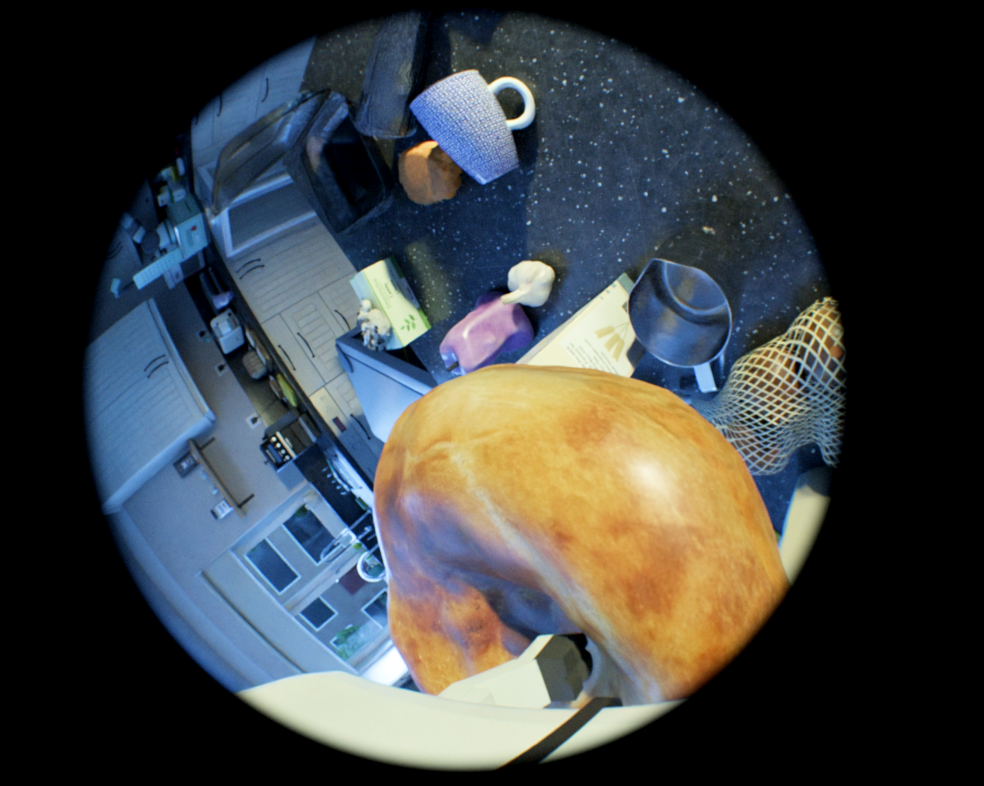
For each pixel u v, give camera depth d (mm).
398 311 630
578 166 324
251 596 1917
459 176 415
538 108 306
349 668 2060
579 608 74
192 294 2159
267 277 1926
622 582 63
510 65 286
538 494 83
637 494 68
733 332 307
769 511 363
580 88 263
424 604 174
